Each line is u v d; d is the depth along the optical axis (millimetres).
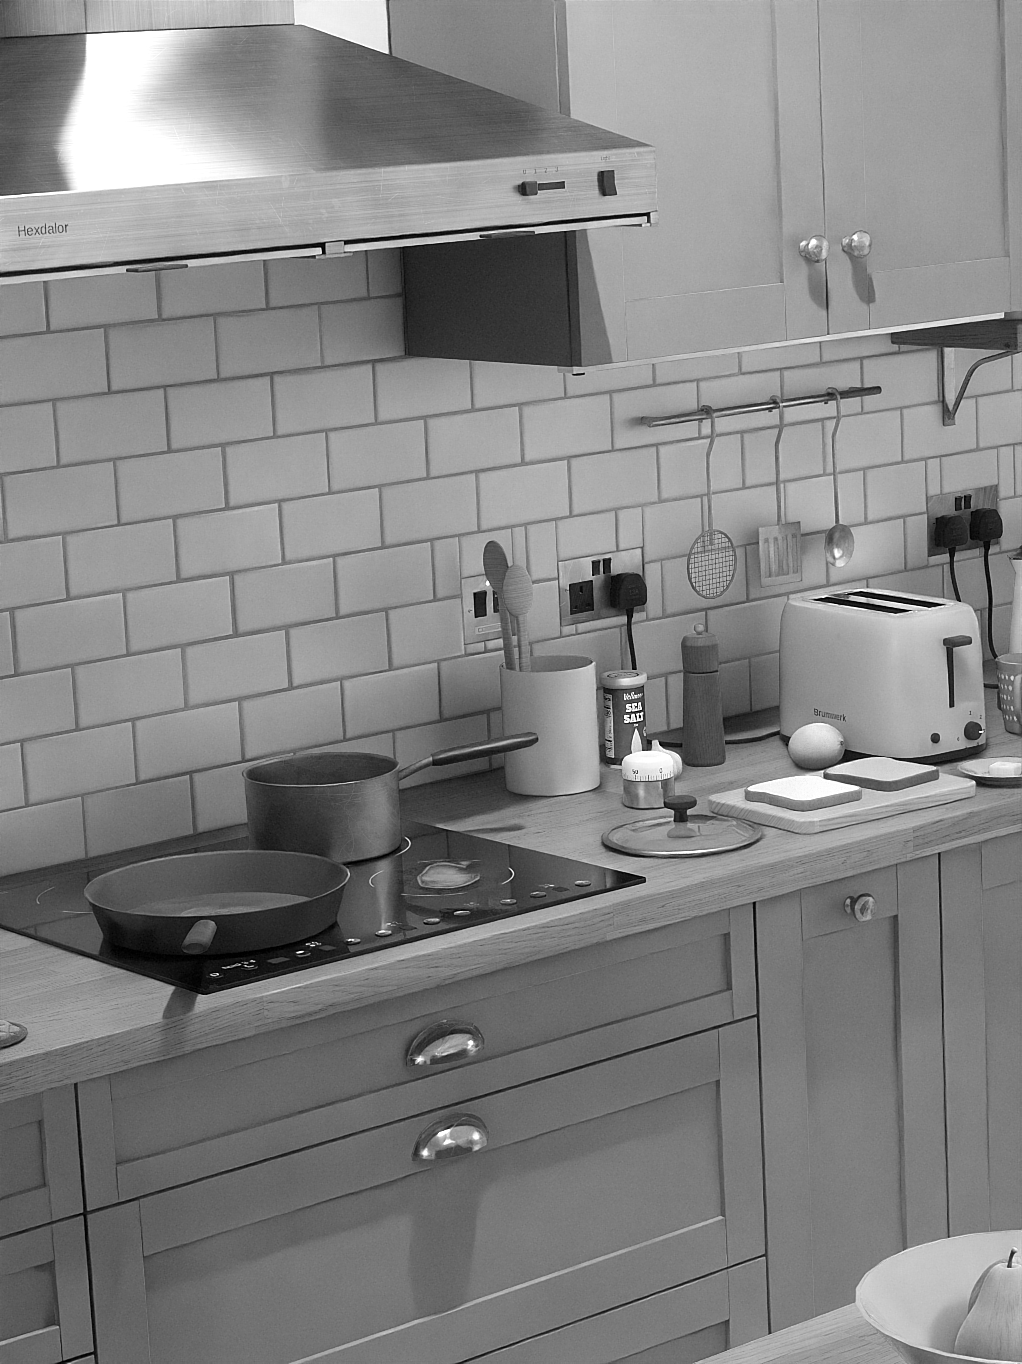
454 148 3630
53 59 3530
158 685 4022
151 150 3425
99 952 3548
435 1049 3557
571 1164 3735
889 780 4051
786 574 4652
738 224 4085
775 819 3967
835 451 4628
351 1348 3558
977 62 4311
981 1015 4120
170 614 4021
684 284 4041
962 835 4006
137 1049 3297
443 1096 3598
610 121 3929
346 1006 3454
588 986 3720
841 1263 4026
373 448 4182
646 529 4480
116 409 3940
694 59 4010
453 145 3635
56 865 3963
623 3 3932
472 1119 3618
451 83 3743
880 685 4237
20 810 3922
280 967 3457
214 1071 3405
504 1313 3688
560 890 3709
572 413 4377
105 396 3929
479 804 4171
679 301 4029
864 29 4179
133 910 3695
